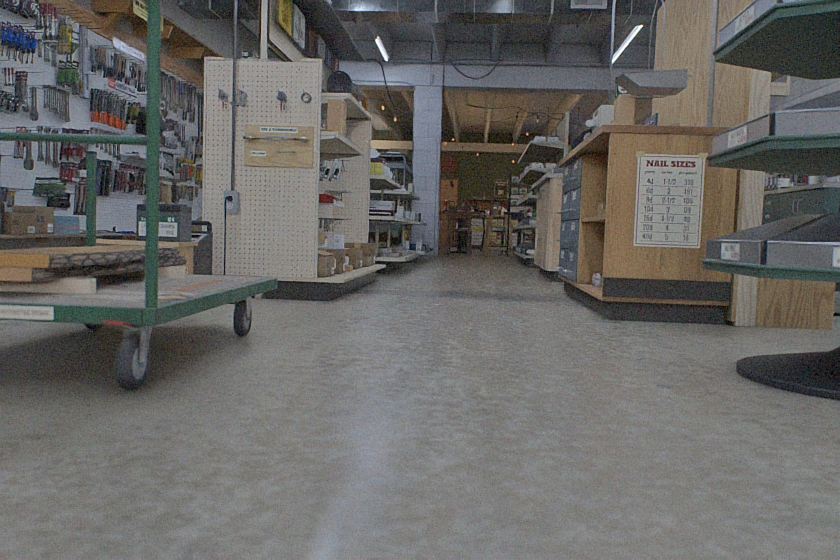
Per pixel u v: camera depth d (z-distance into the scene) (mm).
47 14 5748
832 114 1734
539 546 897
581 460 1248
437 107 11182
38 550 840
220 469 1139
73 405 1500
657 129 3312
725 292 3336
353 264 4729
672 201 3332
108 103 6638
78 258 1870
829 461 1292
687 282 3345
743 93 3303
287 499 1023
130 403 1533
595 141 3653
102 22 6543
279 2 3759
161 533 897
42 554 830
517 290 5008
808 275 1770
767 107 3273
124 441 1267
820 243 1755
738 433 1460
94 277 2399
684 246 3341
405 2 7775
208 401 1573
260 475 1118
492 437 1370
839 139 1723
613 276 3372
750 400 1769
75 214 6247
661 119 4777
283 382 1791
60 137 1593
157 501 1000
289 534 907
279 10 3765
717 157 2186
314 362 2071
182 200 8524
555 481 1137
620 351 2465
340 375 1901
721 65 3622
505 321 3202
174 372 1866
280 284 3833
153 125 1581
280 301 3728
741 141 2000
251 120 3767
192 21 8740
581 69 11000
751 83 3271
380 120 19446
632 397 1757
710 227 3328
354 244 5335
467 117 18439
